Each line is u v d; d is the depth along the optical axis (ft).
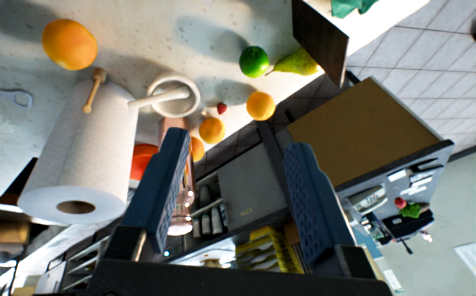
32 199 0.827
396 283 14.534
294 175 0.326
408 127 3.806
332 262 0.222
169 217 0.259
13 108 1.294
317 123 4.982
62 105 1.342
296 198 0.311
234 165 6.124
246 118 1.764
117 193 0.939
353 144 4.277
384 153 3.871
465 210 10.193
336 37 0.817
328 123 4.808
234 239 5.405
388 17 1.297
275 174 5.149
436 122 8.246
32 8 0.938
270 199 4.953
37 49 1.068
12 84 1.180
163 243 0.247
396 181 4.228
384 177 3.908
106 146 0.998
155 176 0.258
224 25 1.150
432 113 7.673
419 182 4.468
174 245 6.255
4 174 1.734
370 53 5.038
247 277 0.168
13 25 0.972
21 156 1.615
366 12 1.155
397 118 3.977
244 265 5.424
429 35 4.957
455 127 8.887
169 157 0.287
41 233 3.142
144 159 1.885
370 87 4.548
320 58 1.013
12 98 1.236
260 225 4.844
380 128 4.088
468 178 10.575
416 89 6.425
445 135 9.304
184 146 0.319
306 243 0.264
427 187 5.038
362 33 1.349
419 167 3.847
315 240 0.245
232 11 1.103
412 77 5.974
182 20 1.091
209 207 6.257
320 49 0.981
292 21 1.200
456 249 9.831
